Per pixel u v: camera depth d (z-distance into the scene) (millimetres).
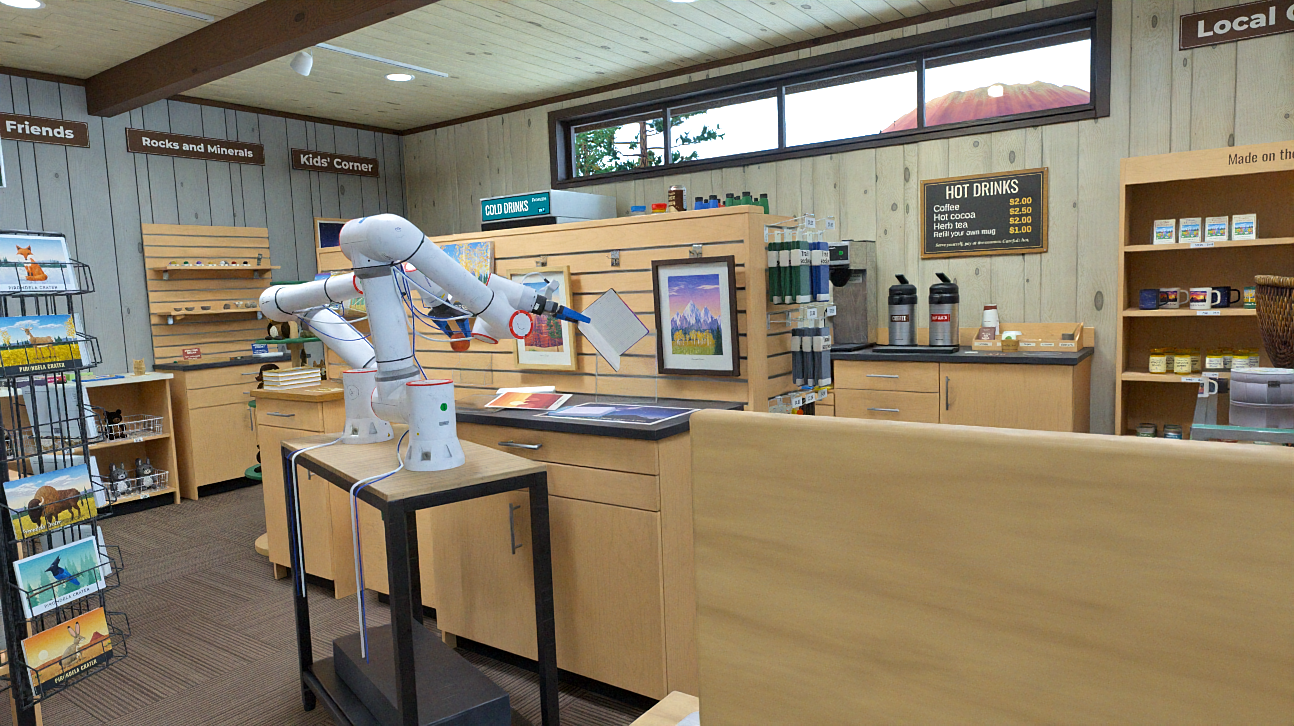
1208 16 3768
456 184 6815
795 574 255
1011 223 4342
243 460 5616
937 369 4065
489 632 2773
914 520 231
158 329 5520
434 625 3193
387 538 1786
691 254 2741
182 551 4275
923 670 234
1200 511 191
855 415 4340
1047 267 4279
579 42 4777
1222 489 188
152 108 5481
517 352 3223
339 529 3506
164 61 4536
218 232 5833
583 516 2468
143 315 5468
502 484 1933
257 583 3746
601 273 2990
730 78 5221
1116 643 204
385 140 7005
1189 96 3851
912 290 4359
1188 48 3824
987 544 220
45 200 4997
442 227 6969
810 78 5054
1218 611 191
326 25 3661
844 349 4432
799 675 258
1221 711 193
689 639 2463
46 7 3893
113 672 2892
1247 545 186
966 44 4511
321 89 5620
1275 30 3634
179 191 5636
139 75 4721
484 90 5826
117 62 4815
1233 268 3803
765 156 5135
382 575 3363
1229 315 3830
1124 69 3990
